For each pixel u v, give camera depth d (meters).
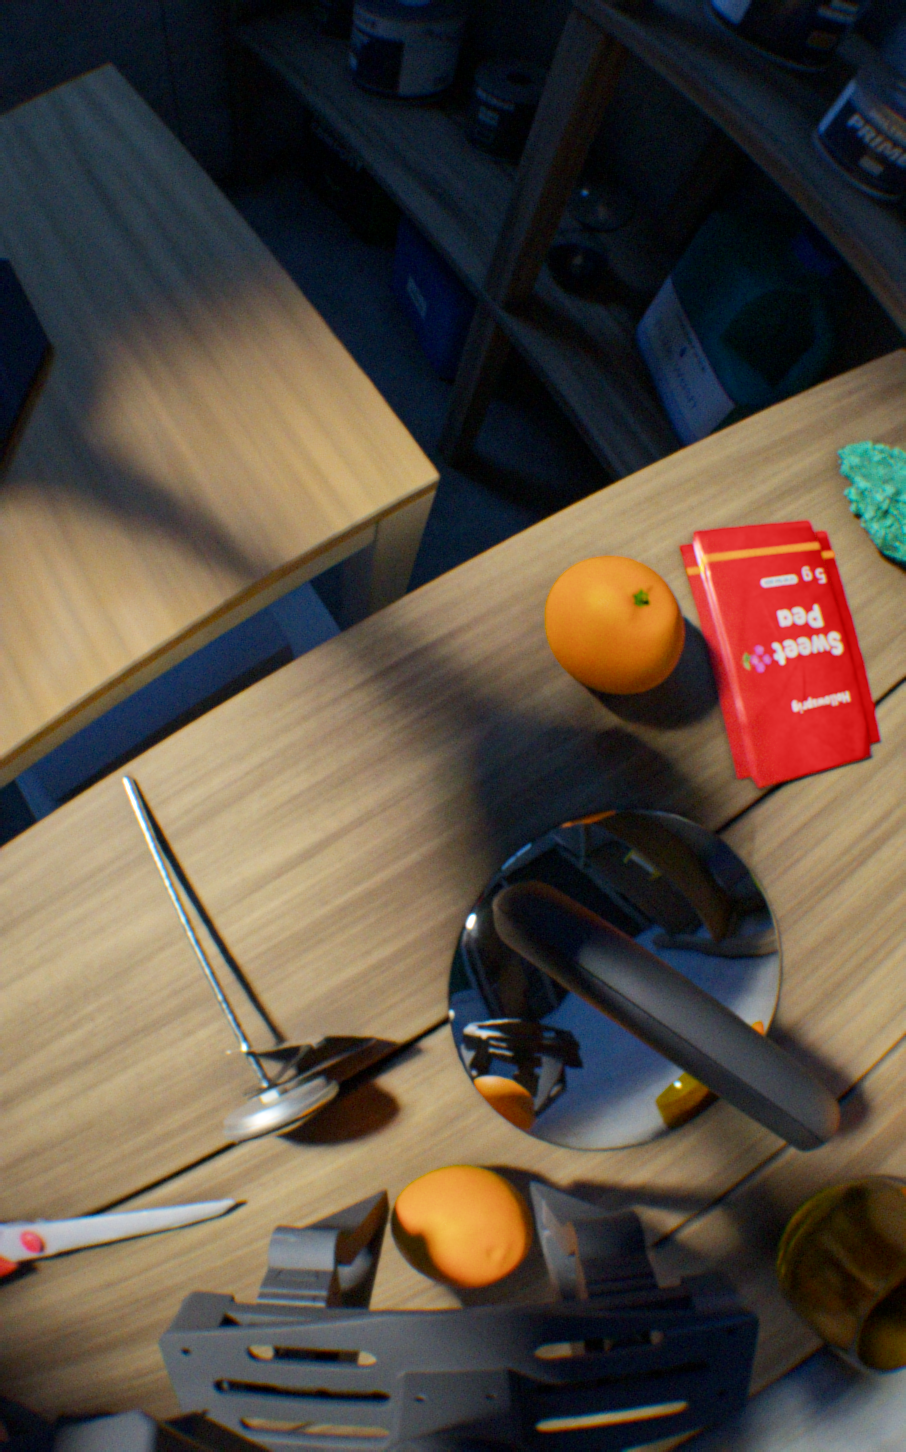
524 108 0.702
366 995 0.275
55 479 0.348
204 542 0.357
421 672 0.292
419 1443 0.106
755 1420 0.265
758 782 0.304
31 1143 0.246
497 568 0.301
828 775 0.314
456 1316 0.142
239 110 0.987
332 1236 0.186
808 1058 0.299
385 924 0.279
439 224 0.773
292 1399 0.140
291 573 0.382
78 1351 0.234
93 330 0.359
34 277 0.357
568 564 0.305
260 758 0.279
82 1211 0.246
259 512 0.362
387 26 0.652
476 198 0.786
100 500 0.351
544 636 0.300
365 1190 0.266
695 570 0.311
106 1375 0.234
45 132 0.369
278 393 0.371
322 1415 0.138
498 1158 0.275
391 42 0.678
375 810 0.283
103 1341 0.237
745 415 0.672
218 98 0.976
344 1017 0.273
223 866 0.273
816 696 0.311
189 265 0.372
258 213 1.190
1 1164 0.242
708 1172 0.286
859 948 0.308
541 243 0.666
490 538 1.177
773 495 0.325
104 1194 0.248
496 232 0.782
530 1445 0.136
